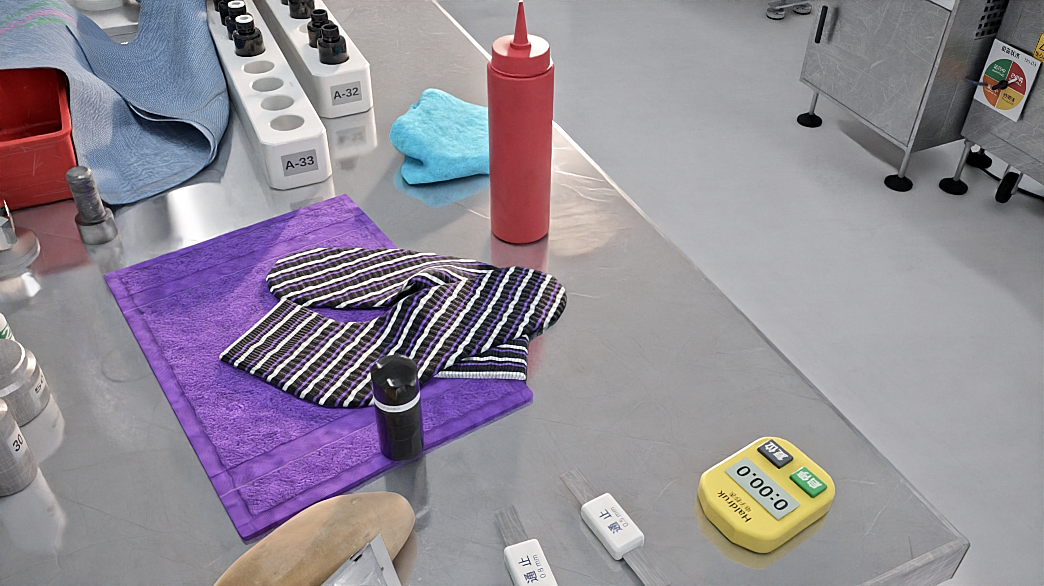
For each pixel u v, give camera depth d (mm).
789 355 1850
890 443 1673
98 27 1066
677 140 2507
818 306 1970
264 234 789
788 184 2344
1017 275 2065
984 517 1548
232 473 588
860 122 2601
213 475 587
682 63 2878
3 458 560
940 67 2094
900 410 1737
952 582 1450
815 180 2360
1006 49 2065
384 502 531
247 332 686
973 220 2231
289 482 583
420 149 854
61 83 858
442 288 710
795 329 1912
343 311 713
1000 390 1782
